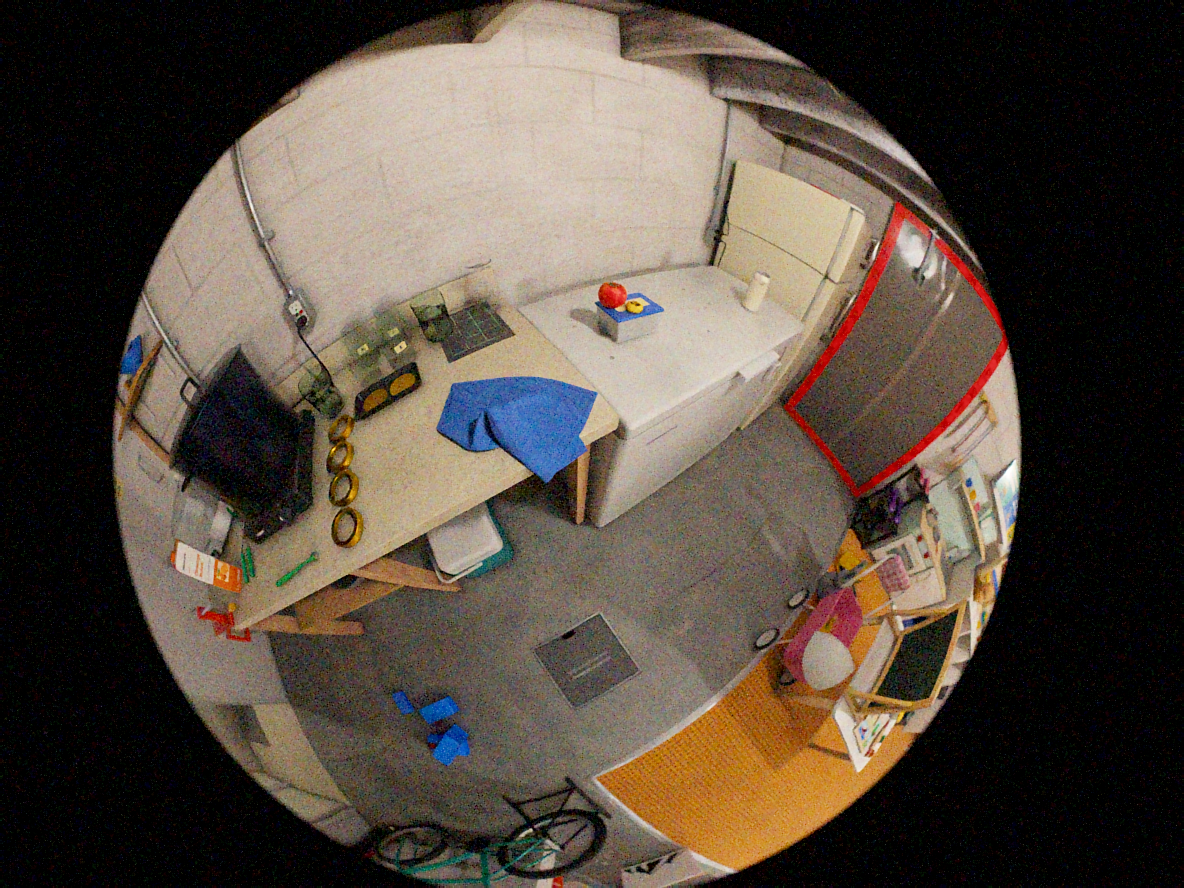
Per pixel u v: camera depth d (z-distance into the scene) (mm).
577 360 599
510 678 888
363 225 376
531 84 223
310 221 271
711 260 1090
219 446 186
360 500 403
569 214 643
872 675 297
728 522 1213
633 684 858
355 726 612
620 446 585
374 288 526
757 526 1185
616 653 942
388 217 401
